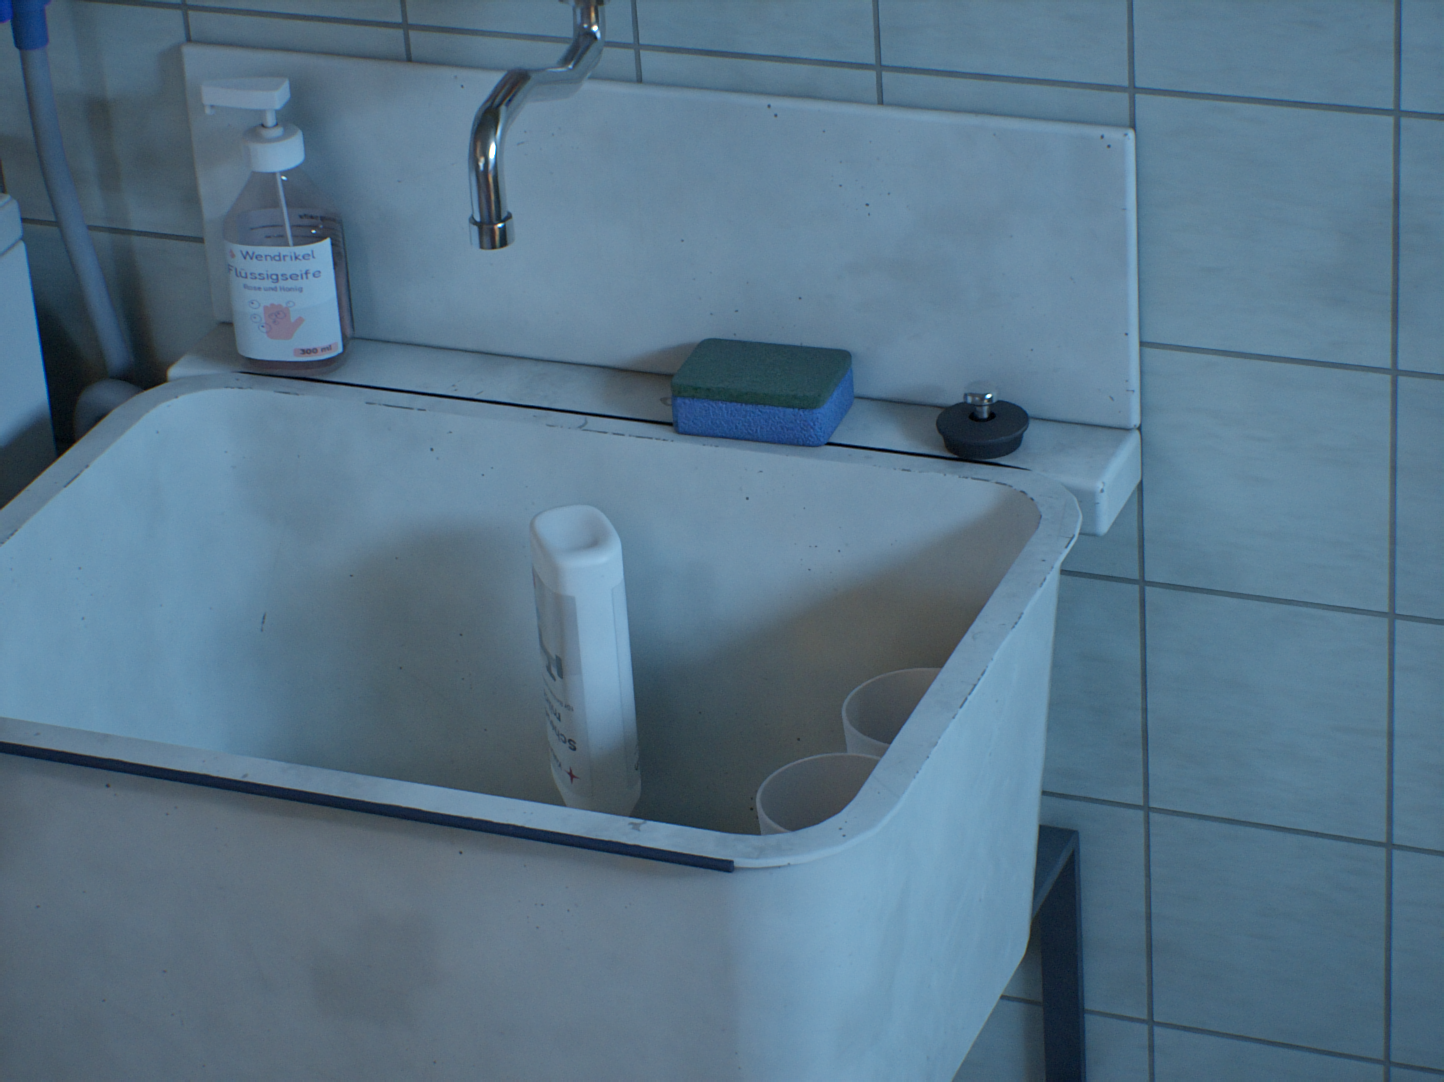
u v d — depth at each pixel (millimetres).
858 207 2393
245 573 2568
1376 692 2417
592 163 2449
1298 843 2483
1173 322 2360
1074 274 2359
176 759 2139
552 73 2258
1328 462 2362
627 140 2432
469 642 2529
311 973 2184
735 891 2043
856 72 2367
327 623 2564
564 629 2377
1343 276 2307
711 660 2467
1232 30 2267
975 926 2284
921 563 2387
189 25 2527
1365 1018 2520
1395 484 2352
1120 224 2334
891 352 2428
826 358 2428
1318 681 2428
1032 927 2585
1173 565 2431
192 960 2214
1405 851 2457
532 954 2116
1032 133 2329
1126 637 2465
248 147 2476
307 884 2151
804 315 2439
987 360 2405
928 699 2141
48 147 2529
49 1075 2305
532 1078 2163
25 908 2242
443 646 2537
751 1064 2101
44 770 2181
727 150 2410
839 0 2351
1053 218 2348
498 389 2497
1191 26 2275
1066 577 2463
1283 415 2360
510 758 2549
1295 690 2437
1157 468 2406
